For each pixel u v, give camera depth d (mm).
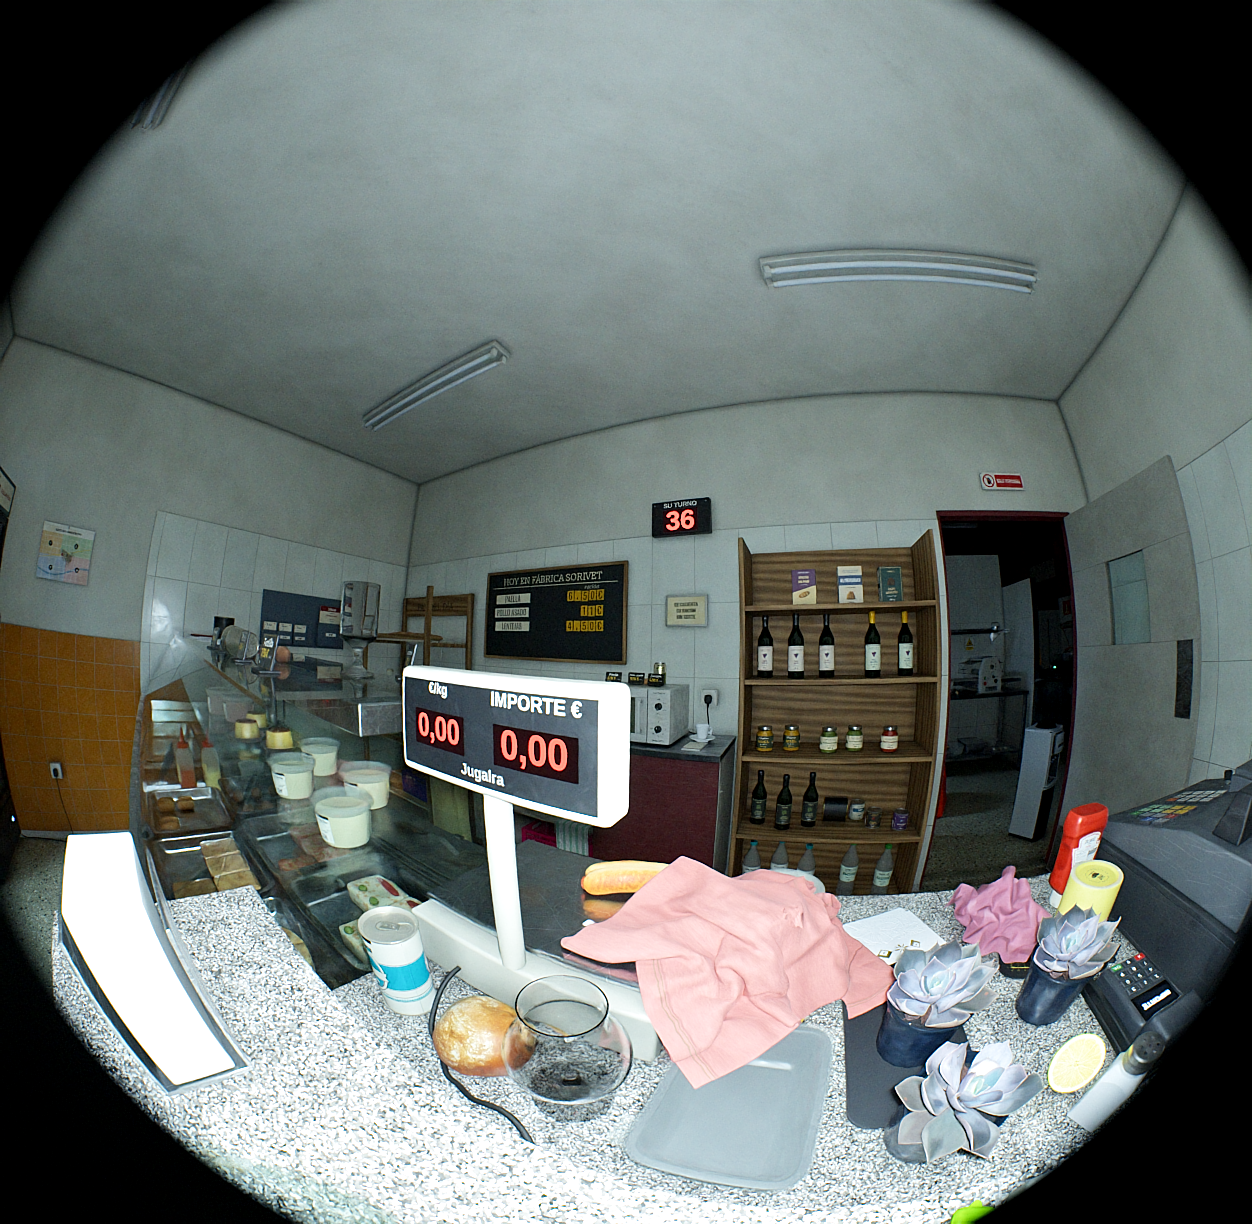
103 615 855
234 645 606
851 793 1688
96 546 790
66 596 588
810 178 703
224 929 127
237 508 1763
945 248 785
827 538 1907
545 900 395
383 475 2942
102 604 849
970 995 146
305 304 1064
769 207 865
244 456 1759
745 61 319
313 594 2368
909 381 1666
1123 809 653
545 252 1120
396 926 279
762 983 256
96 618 805
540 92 445
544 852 522
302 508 2257
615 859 1716
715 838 1568
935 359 1430
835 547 1887
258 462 1871
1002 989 171
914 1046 141
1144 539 695
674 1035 207
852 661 1779
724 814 1745
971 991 150
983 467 1561
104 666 838
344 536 2624
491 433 2539
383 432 2345
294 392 1660
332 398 1830
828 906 383
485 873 440
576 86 438
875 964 307
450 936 316
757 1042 200
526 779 280
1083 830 252
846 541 1865
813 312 1355
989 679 2936
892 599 1538
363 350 1498
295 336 1232
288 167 393
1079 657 1209
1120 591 1005
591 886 409
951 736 3494
